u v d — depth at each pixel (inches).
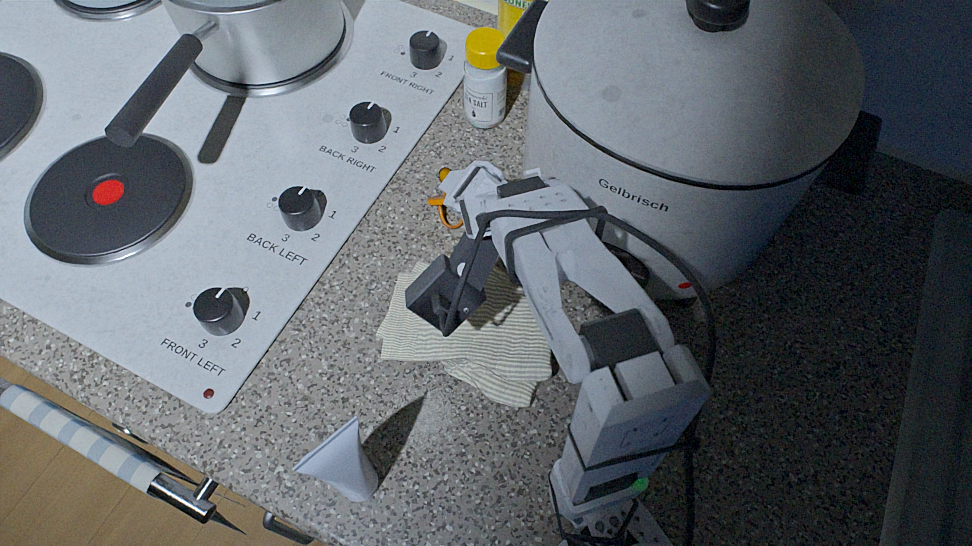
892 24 22.50
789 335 22.32
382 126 25.43
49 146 25.30
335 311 22.32
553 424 20.55
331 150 25.52
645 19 17.66
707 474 19.89
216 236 23.42
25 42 28.16
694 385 10.71
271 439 20.07
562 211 13.96
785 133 16.48
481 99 24.94
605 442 11.27
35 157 25.01
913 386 21.34
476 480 19.62
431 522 18.99
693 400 10.86
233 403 20.61
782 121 16.54
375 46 28.55
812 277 23.51
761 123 16.43
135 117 19.69
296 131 25.99
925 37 22.33
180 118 26.18
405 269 23.23
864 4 22.41
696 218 17.55
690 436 12.70
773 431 20.61
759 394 21.22
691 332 22.28
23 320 21.84
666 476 19.83
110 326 21.55
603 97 16.94
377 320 22.20
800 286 23.30
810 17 18.59
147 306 21.96
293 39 25.45
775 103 16.64
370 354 21.57
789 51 17.39
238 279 22.57
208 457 19.74
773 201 17.23
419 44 27.11
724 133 16.32
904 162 26.36
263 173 24.90
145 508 52.26
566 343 11.53
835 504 19.53
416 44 27.11
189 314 21.85
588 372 11.43
